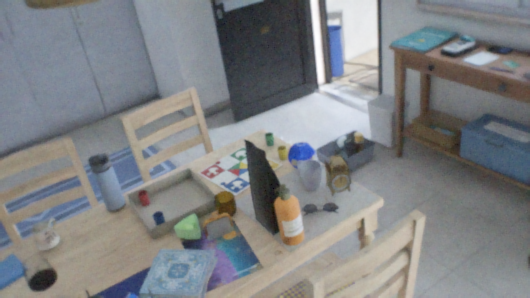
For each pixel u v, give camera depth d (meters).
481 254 2.451
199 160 2.201
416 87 3.310
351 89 4.290
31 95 4.113
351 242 2.667
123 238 1.807
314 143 3.611
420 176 3.073
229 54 3.775
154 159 2.389
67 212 3.330
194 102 2.426
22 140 4.210
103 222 1.912
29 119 4.177
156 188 2.024
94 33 4.212
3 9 3.762
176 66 4.050
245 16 3.719
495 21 2.610
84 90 4.349
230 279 1.546
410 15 3.099
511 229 2.565
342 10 4.566
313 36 4.126
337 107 4.042
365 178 3.145
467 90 2.968
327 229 1.673
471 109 3.001
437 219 2.717
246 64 3.897
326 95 4.257
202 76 4.114
